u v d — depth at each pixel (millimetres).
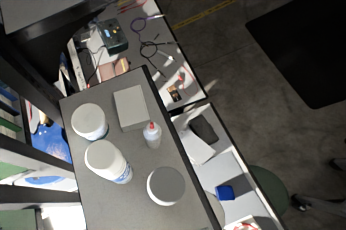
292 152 1591
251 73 1859
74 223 1002
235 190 894
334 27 1828
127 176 448
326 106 1647
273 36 1921
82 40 1324
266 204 857
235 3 2127
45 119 1184
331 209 1261
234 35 2017
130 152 529
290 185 1527
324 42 1806
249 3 2090
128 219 478
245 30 2007
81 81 1099
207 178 933
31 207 482
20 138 598
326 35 1821
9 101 627
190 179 476
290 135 1631
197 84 1094
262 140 1661
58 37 504
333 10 1877
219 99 1846
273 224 830
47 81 613
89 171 537
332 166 1498
